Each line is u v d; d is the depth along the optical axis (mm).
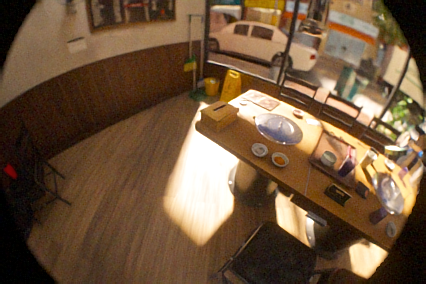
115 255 872
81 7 1039
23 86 925
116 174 1448
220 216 1208
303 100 1942
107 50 1535
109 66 1657
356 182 653
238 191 1364
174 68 2456
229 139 891
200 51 2684
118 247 926
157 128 2049
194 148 1803
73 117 1569
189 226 1130
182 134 1981
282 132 945
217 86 2732
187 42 2362
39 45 898
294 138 904
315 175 704
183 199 1312
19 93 909
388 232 372
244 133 938
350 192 609
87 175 1389
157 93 2450
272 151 830
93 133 1881
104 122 1956
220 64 2668
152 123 2128
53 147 1471
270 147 854
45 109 1240
